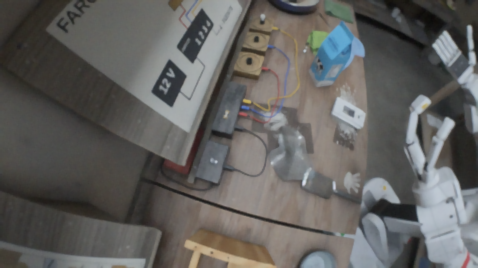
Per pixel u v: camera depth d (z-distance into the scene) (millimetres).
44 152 212
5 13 100
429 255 204
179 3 321
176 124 346
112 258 234
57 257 162
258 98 678
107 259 226
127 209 485
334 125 625
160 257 498
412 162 245
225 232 523
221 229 527
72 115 258
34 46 141
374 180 928
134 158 480
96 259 211
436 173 216
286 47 765
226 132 582
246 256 358
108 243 232
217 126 590
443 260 182
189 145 359
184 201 562
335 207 525
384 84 1592
